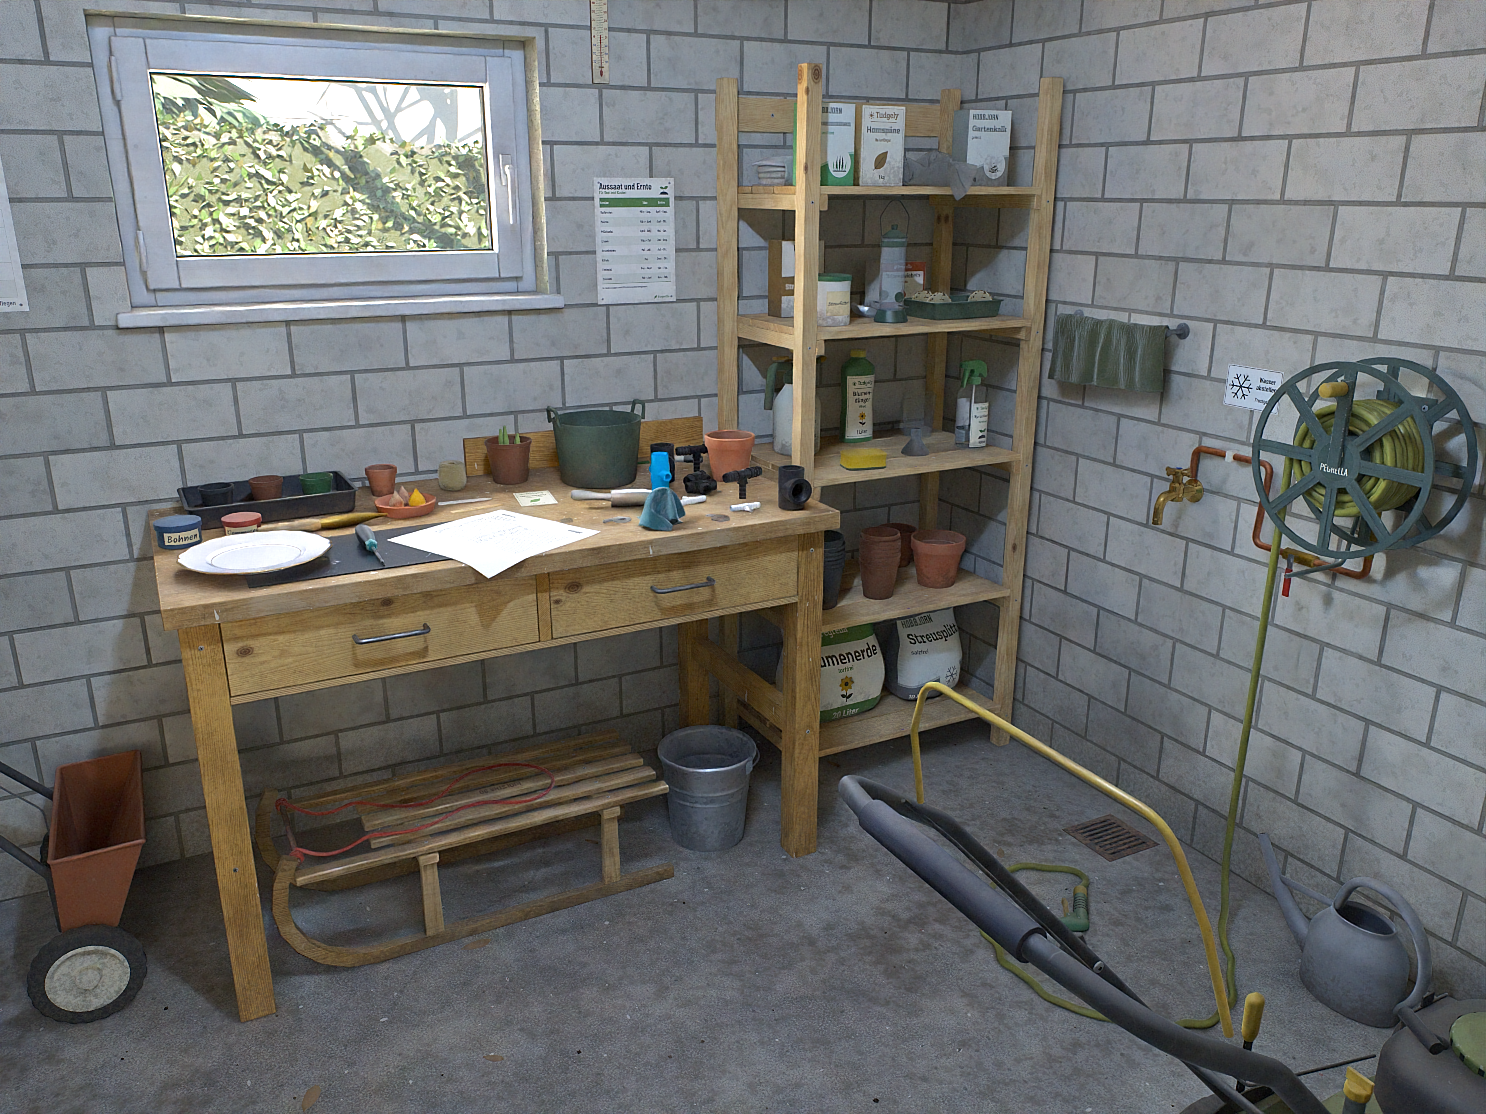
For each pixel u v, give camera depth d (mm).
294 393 2570
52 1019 2216
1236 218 2436
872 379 3128
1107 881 2665
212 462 2531
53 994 2156
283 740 2776
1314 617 2407
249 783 2766
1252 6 2332
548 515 2456
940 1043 2159
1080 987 849
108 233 2322
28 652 2464
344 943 2441
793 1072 2087
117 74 2302
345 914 2538
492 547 2223
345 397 2624
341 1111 1997
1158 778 2865
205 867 2712
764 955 2405
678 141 2823
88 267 2322
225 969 2359
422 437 2730
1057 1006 2257
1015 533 3107
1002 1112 1998
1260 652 2339
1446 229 2056
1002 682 3246
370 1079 2069
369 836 2374
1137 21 2591
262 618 2016
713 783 2697
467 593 2180
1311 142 2261
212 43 2368
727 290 2943
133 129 2346
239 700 2036
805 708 2639
